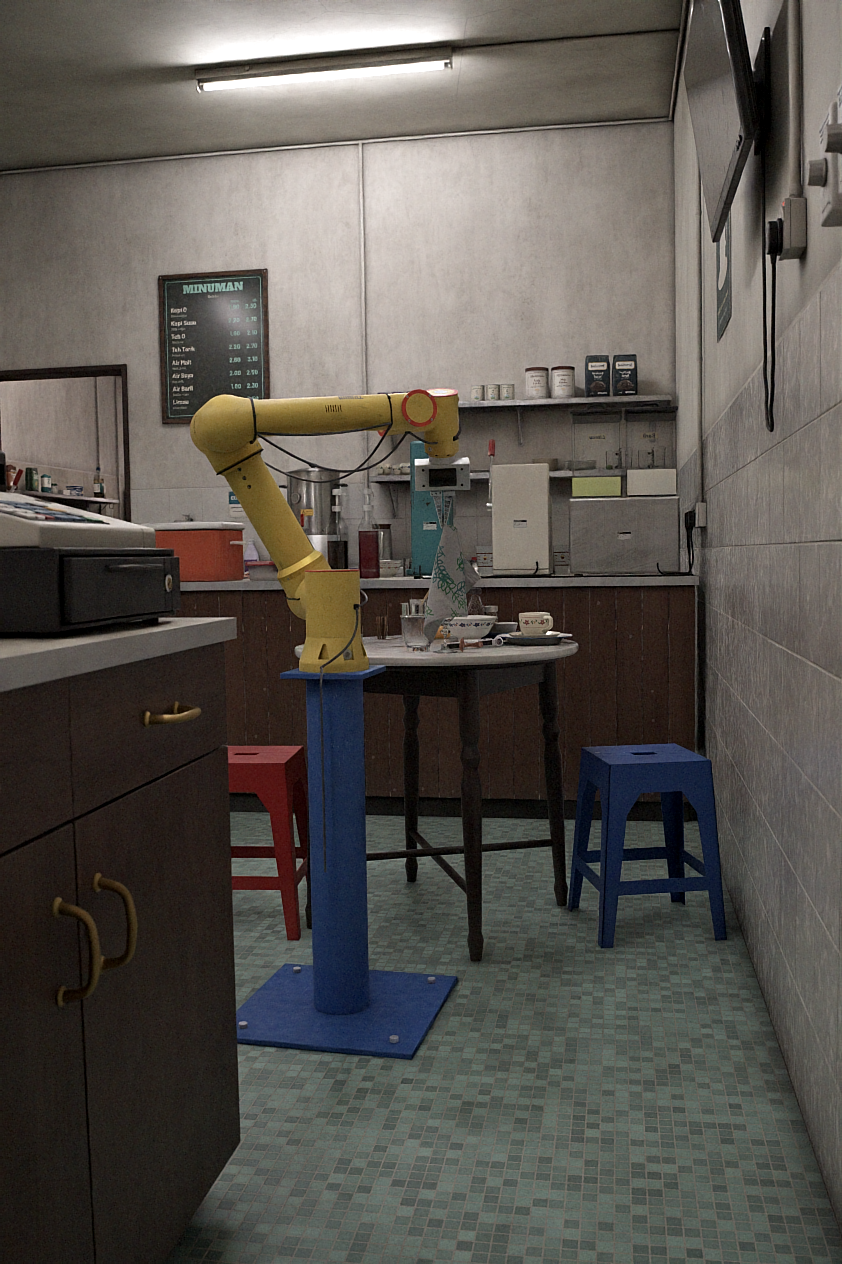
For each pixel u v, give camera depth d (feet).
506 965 8.954
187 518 21.382
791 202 6.319
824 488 5.775
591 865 11.793
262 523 8.085
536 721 13.733
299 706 14.215
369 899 10.747
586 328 20.133
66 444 31.340
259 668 14.267
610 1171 5.908
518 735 13.781
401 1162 6.036
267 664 14.254
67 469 31.399
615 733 13.585
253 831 13.494
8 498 5.047
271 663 14.236
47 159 21.147
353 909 7.908
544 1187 5.769
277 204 20.901
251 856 10.673
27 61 16.907
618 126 19.793
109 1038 4.265
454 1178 5.870
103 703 4.242
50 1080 3.811
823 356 5.767
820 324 5.858
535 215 20.140
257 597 14.206
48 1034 3.803
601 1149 6.133
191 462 21.525
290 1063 7.258
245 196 20.990
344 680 7.782
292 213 20.866
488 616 10.447
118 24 15.802
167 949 4.832
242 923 10.086
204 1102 5.248
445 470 8.520
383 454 20.901
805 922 6.384
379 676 9.466
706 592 13.332
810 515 6.197
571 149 19.955
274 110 19.064
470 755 8.983
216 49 16.683
